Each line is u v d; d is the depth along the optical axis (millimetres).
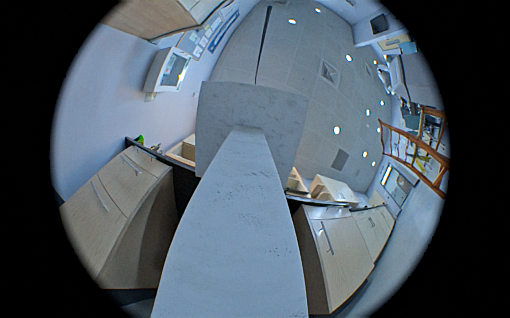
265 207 116
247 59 1776
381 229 387
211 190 125
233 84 406
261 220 99
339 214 621
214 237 74
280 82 1958
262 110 445
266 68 1851
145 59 324
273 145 497
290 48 1601
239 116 455
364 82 1558
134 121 582
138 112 598
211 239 71
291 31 1341
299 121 456
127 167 360
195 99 1766
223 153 215
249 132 383
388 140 2044
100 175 149
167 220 543
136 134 665
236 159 202
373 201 2139
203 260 51
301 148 2456
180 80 846
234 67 1849
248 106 440
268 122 462
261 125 467
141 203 281
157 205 422
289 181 1758
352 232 427
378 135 2165
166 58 455
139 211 253
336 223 526
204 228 80
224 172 162
